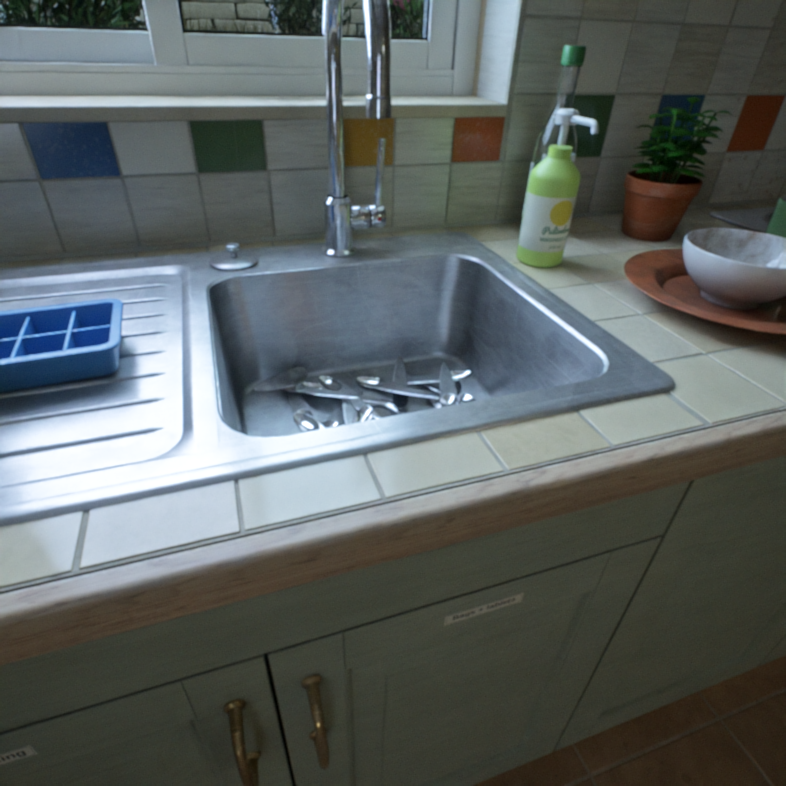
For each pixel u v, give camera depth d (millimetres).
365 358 825
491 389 771
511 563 504
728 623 840
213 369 495
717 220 984
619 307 643
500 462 402
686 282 701
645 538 568
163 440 416
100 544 326
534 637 623
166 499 359
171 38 741
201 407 444
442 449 411
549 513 402
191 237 777
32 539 328
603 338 568
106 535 332
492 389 768
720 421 453
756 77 936
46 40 725
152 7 716
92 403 455
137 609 312
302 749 586
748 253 679
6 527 335
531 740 845
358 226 747
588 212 982
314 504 359
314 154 768
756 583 774
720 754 1038
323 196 806
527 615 595
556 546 514
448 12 836
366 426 428
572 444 421
